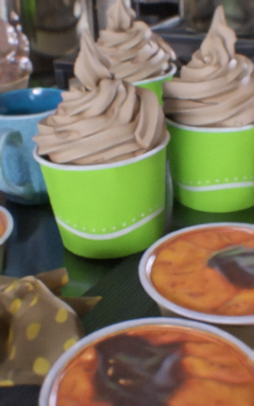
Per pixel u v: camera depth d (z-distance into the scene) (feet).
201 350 1.137
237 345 1.126
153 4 9.155
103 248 1.662
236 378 1.070
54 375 1.088
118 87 1.595
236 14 3.240
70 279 1.621
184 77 1.831
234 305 1.245
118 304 1.485
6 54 2.275
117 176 1.558
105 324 1.421
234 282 1.320
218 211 1.894
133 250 1.678
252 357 1.095
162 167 1.661
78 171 1.553
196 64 1.812
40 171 1.948
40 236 1.834
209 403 1.023
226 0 3.219
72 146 1.545
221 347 1.139
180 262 1.410
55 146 1.565
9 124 1.856
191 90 1.756
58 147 1.553
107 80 1.595
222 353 1.125
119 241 1.652
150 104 1.618
